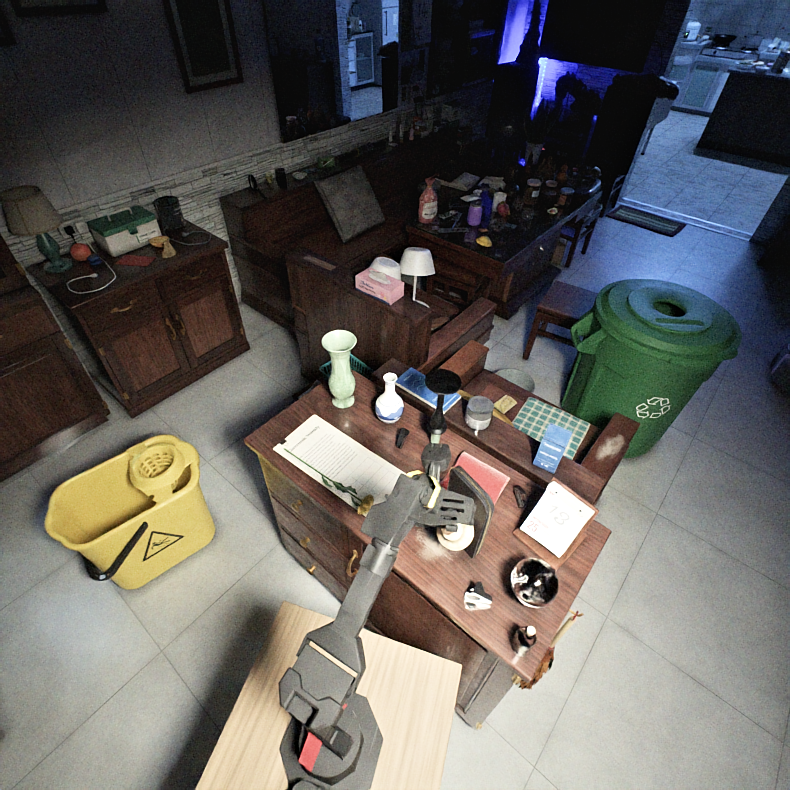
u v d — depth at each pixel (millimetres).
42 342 1975
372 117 3385
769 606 1826
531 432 1918
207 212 2743
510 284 3068
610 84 3822
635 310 1944
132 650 1678
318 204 3088
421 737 988
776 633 1756
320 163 3083
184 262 2241
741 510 2131
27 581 1848
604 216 4348
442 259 2939
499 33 4061
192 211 2669
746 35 6527
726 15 6552
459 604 1031
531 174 3352
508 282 3063
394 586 1241
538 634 989
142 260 2223
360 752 956
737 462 2326
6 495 2123
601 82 4141
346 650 678
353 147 3384
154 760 1458
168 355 2464
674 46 3697
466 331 2240
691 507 2138
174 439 1819
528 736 1517
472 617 1012
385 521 715
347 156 3199
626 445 1736
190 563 1910
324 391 1499
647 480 2240
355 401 1470
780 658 1695
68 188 2154
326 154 3223
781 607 1824
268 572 1889
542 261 3354
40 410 2106
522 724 1540
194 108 2414
